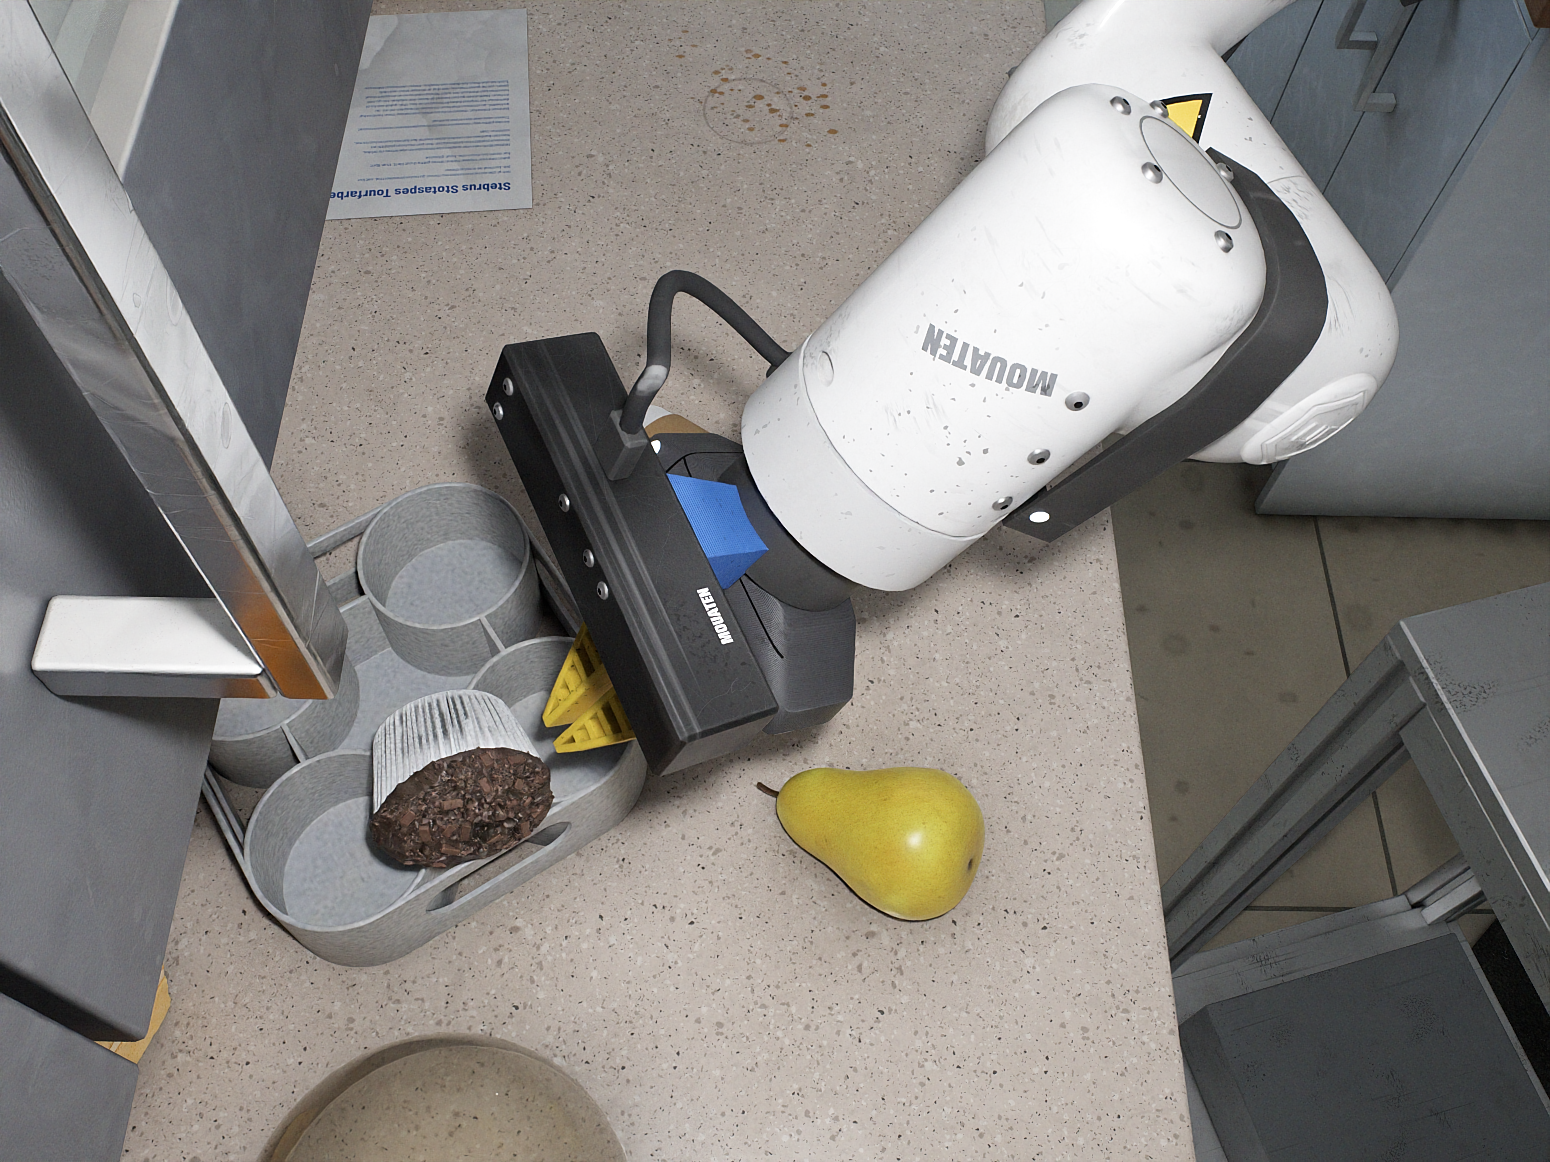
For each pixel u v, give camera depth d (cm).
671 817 66.2
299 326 29.6
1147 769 164.7
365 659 68.8
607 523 37.2
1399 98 143.8
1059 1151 59.4
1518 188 132.0
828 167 87.1
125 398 13.3
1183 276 31.9
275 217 28.0
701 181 86.2
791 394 38.4
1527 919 66.6
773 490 38.7
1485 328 149.6
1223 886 98.7
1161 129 34.2
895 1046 61.3
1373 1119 121.9
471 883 64.4
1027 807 66.9
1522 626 70.9
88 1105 20.6
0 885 18.0
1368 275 38.2
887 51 92.4
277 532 16.7
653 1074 60.5
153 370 13.1
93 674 18.6
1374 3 150.1
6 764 18.1
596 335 40.1
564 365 39.2
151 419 13.6
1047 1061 61.2
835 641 43.3
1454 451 169.4
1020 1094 60.5
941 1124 59.8
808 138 88.3
